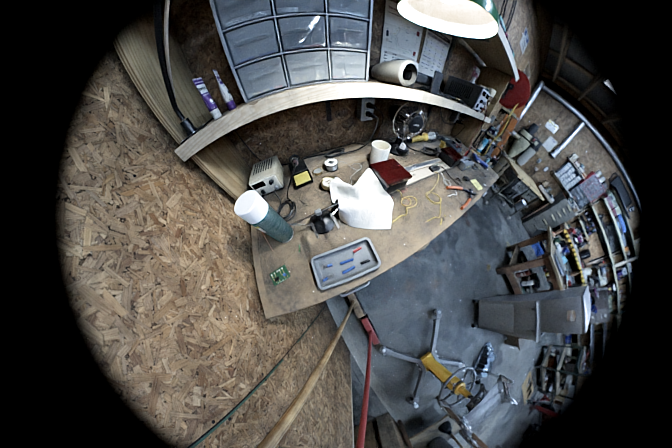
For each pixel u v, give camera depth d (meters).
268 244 0.332
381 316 0.881
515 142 1.032
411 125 0.391
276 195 0.394
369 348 0.523
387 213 0.359
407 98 0.247
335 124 0.476
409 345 0.711
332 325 0.752
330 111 0.408
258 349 0.159
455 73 0.321
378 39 0.192
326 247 0.333
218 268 0.190
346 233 0.354
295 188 0.443
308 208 0.397
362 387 0.508
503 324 0.382
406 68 0.201
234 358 0.095
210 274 0.161
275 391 0.098
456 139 0.744
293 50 0.125
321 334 0.510
